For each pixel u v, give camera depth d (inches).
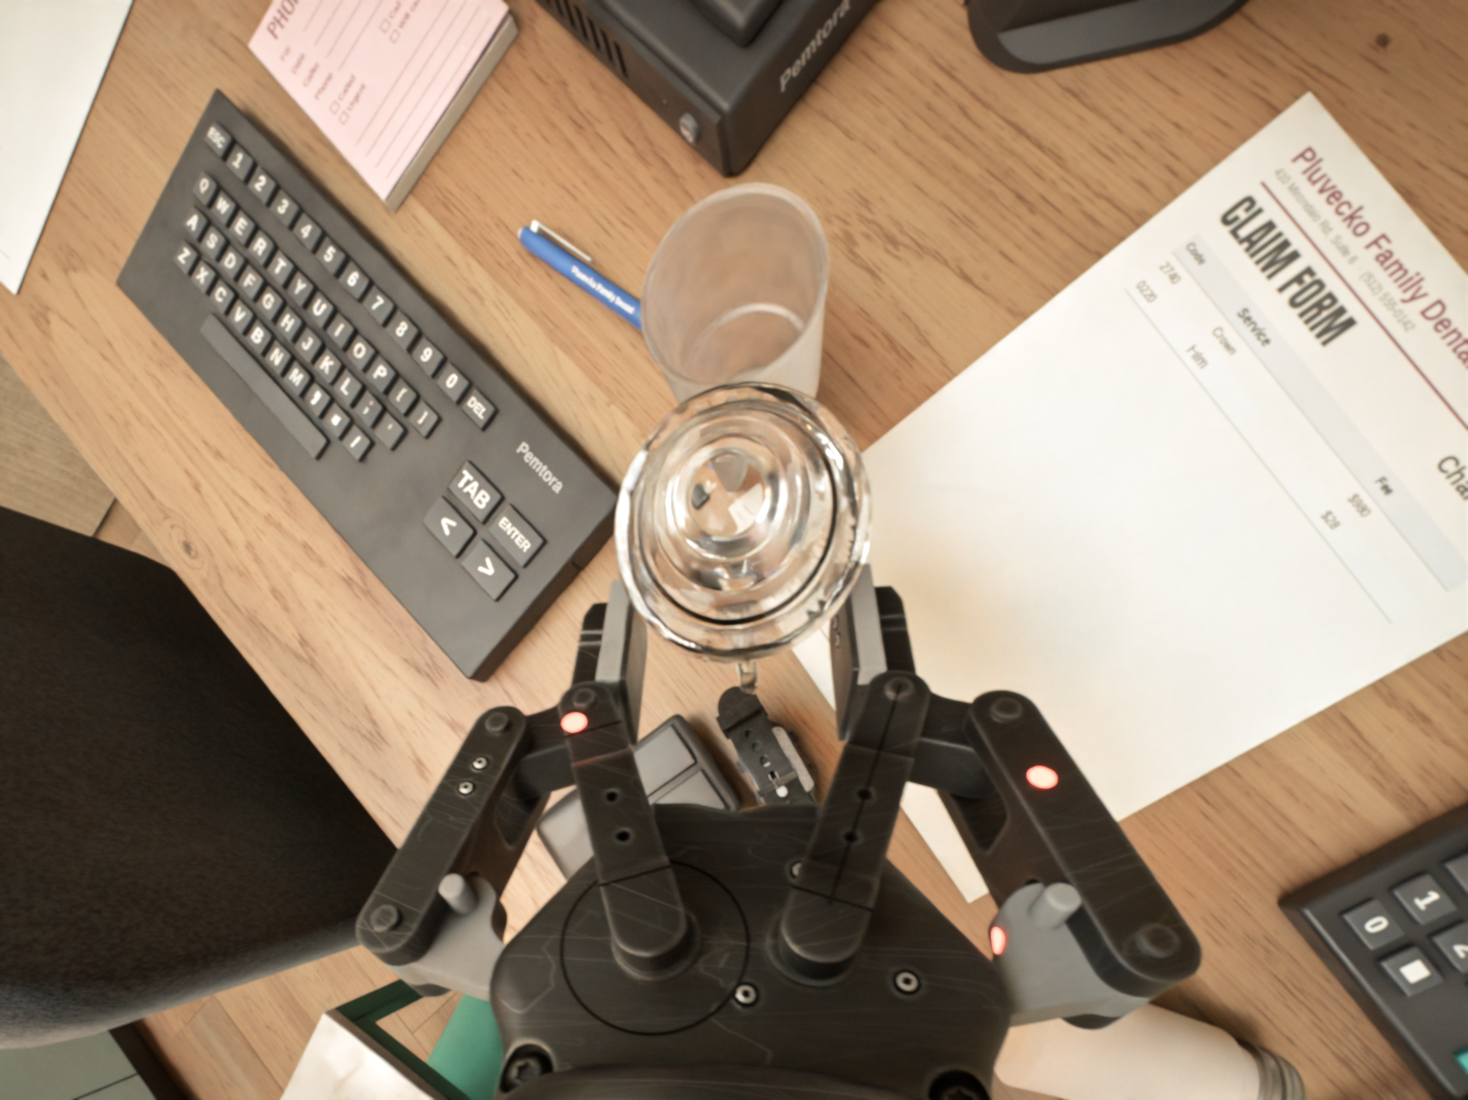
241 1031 57.95
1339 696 11.05
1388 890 10.58
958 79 11.85
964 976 3.93
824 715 13.57
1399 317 10.39
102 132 17.59
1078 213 11.52
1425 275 10.25
